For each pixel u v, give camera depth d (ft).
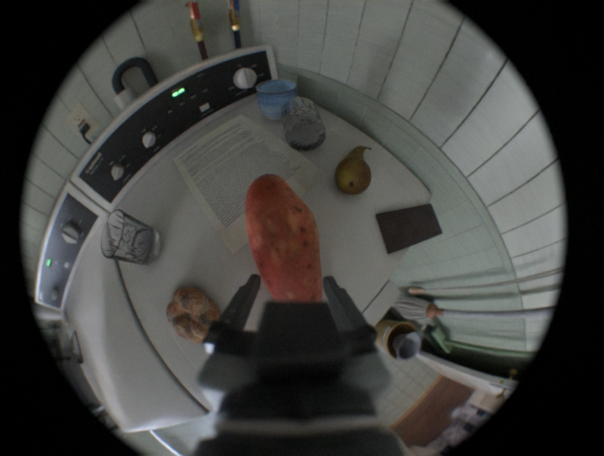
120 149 0.676
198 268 0.717
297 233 0.507
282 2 0.403
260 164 0.920
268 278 0.532
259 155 0.945
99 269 0.686
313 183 0.879
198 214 0.812
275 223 0.487
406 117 0.771
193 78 0.750
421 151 0.857
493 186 0.470
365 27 0.395
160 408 0.368
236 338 0.211
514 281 0.374
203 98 0.947
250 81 1.019
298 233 0.510
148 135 0.777
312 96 1.243
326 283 0.549
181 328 0.540
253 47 0.819
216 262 0.731
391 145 1.047
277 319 0.180
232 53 0.770
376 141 1.138
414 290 1.775
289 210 0.514
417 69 0.441
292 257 0.492
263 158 0.936
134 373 0.447
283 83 0.883
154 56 0.475
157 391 0.436
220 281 0.702
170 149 1.058
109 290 0.646
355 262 0.743
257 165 0.918
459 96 0.359
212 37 0.674
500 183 0.408
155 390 0.435
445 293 1.409
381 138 1.076
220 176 0.892
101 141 0.494
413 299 1.893
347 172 0.703
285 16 0.547
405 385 2.451
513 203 0.352
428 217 0.808
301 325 0.170
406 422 1.729
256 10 0.536
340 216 0.819
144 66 0.450
